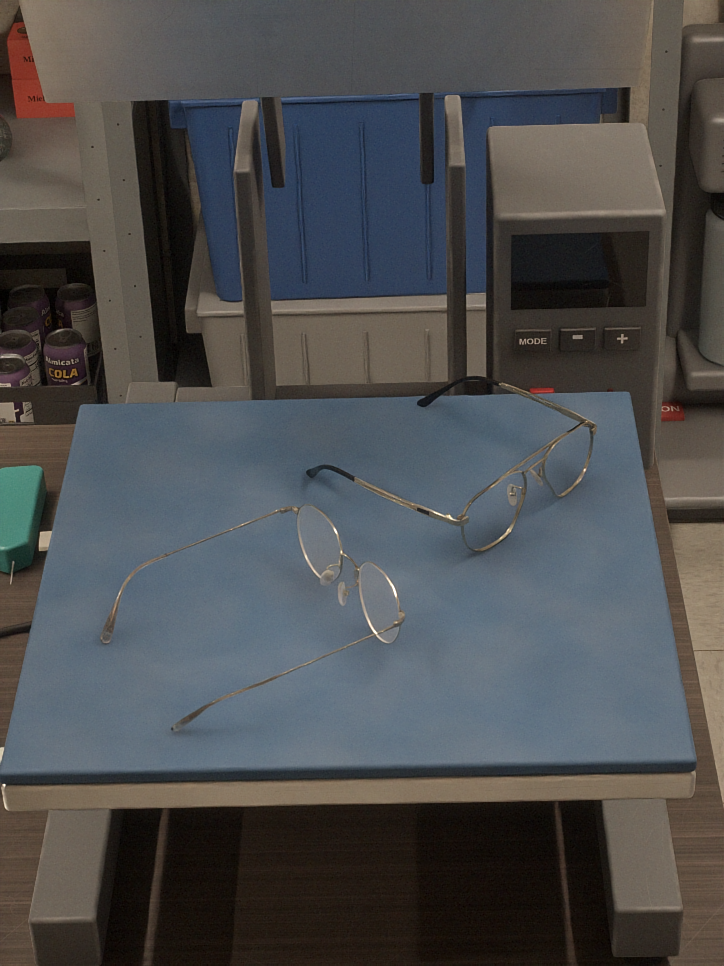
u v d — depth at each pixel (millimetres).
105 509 1366
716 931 1283
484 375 2953
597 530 1329
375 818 1374
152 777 1161
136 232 2729
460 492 1369
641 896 1237
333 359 2938
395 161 2771
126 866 1346
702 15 3151
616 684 1205
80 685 1220
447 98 1573
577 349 1536
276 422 1445
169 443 1428
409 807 1382
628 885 1245
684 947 1273
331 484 1381
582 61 1328
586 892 1313
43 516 1670
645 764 1153
